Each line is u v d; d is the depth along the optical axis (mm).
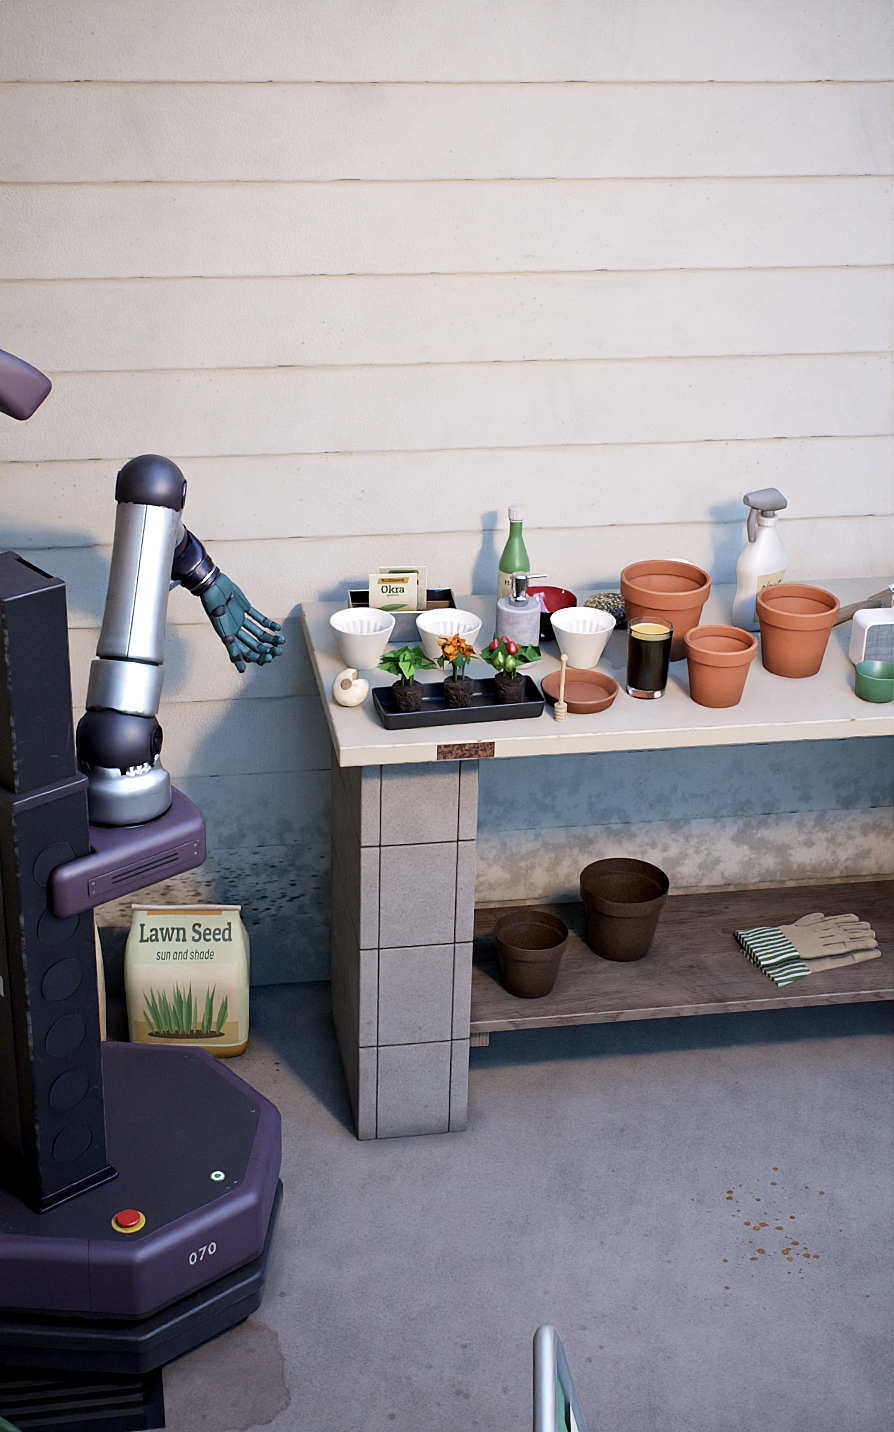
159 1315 2962
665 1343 3096
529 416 3528
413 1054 3450
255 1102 3178
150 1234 2901
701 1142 3533
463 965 3391
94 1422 2920
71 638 3556
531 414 3527
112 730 2791
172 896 3809
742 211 3442
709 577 3379
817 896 3868
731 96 3357
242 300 3355
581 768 3852
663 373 3542
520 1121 3569
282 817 3779
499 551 3630
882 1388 3028
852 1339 3117
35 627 2605
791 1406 2990
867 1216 3373
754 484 3661
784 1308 3172
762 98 3367
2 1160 3005
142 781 2819
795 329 3547
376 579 3395
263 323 3375
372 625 3363
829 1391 3019
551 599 3503
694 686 3241
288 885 3844
